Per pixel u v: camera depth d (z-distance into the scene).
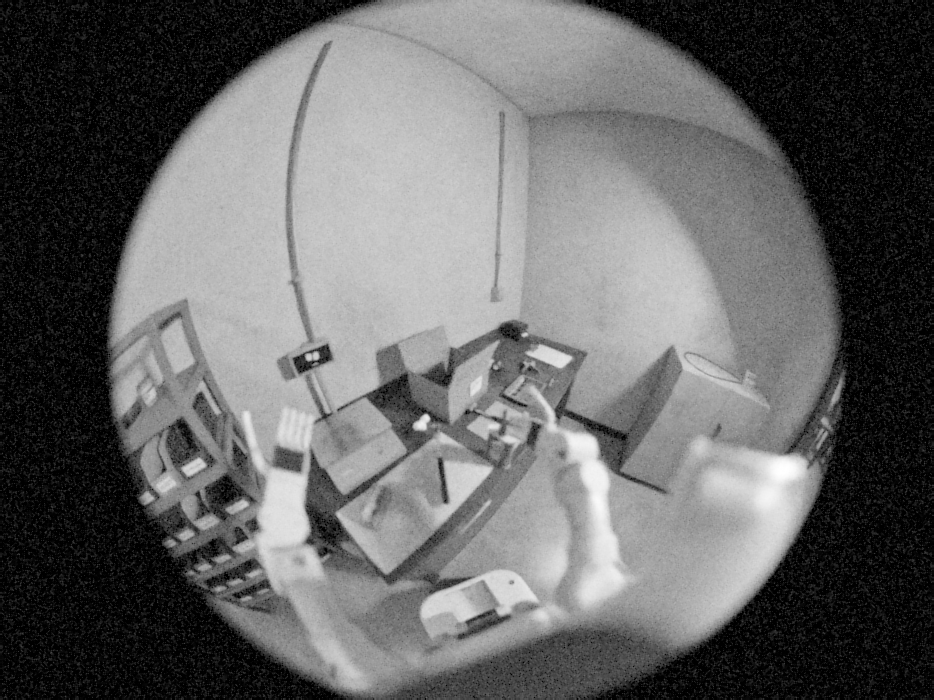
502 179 1.179
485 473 0.695
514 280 1.796
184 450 0.180
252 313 0.478
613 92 0.483
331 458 0.580
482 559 0.950
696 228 0.808
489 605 0.573
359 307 0.839
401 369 1.145
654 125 0.581
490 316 1.680
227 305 0.387
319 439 0.640
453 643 0.127
